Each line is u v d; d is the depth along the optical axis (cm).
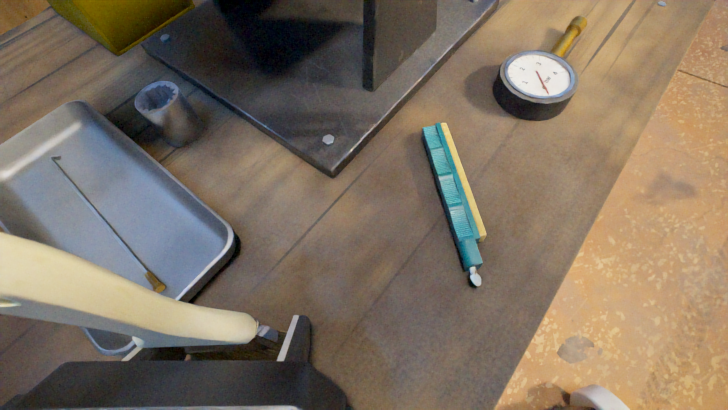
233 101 30.3
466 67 32.2
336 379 20.5
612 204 110.6
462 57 32.9
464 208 23.8
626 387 86.7
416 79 30.2
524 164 26.8
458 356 20.7
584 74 30.9
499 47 33.3
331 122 28.5
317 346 21.4
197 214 25.9
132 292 10.1
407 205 25.7
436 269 23.3
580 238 23.7
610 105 29.1
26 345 22.6
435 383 20.1
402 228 24.9
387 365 20.7
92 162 29.2
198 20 36.4
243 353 18.8
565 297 97.9
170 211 26.4
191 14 37.0
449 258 23.6
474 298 22.2
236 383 12.2
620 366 89.0
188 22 36.3
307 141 27.7
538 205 25.1
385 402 19.8
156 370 12.7
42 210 27.2
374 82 29.1
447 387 19.9
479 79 31.4
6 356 22.3
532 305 21.8
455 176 25.0
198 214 25.8
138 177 28.1
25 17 168.4
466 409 19.4
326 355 21.2
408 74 30.6
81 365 12.9
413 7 27.7
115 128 28.3
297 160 28.3
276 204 26.5
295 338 17.1
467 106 29.9
